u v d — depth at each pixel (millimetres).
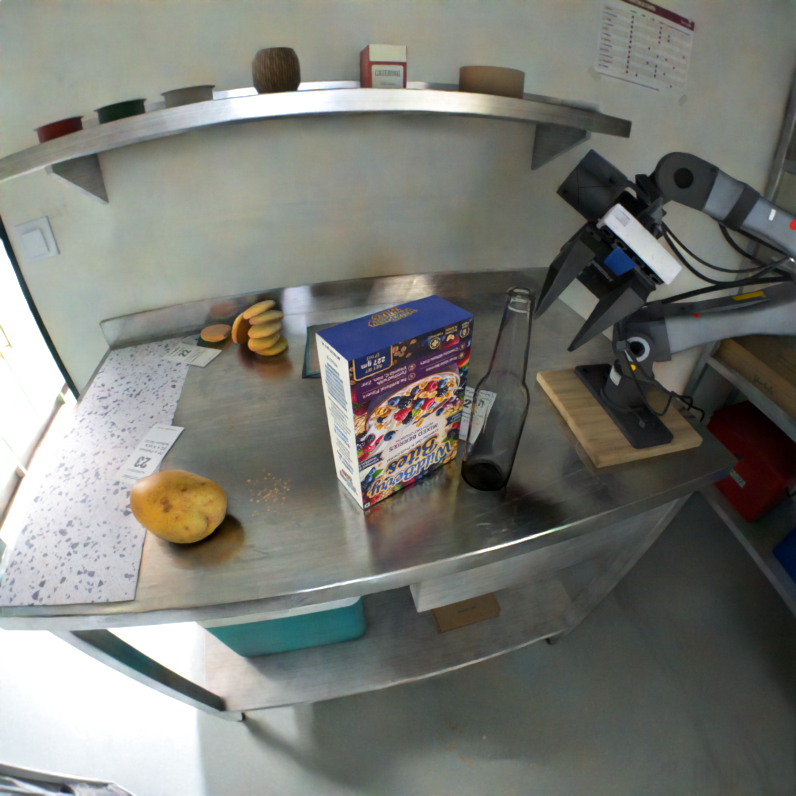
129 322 702
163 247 651
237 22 443
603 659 1020
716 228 943
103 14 356
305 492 454
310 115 515
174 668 965
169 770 732
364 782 777
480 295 891
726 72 628
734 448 1224
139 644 1003
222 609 350
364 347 323
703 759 729
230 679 811
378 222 744
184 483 367
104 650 429
